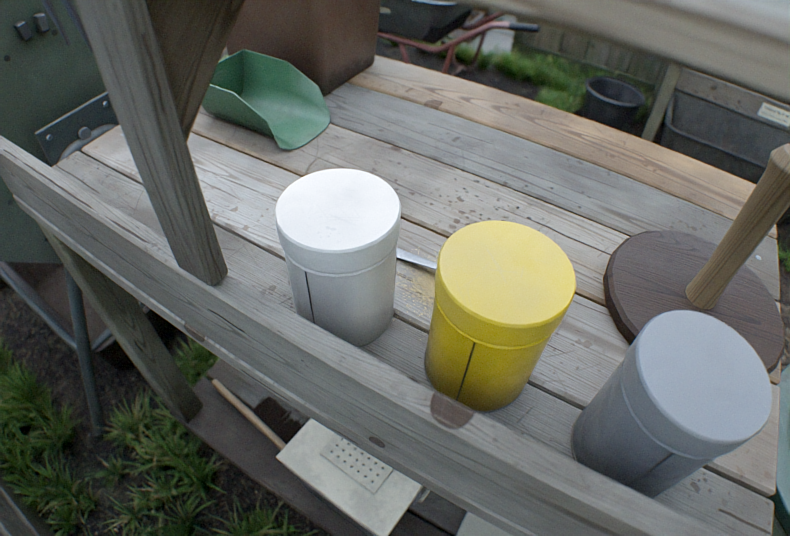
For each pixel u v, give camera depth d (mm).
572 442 347
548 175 583
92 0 184
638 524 219
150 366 860
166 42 222
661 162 614
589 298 454
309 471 782
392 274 379
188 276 336
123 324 760
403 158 601
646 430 253
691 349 261
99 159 611
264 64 664
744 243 352
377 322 398
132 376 1308
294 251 329
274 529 1019
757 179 1708
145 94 214
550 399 376
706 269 398
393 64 796
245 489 1105
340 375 292
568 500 239
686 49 100
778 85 92
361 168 586
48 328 1411
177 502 1073
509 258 311
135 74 205
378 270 349
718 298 405
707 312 410
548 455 246
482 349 303
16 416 1104
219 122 664
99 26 194
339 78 719
